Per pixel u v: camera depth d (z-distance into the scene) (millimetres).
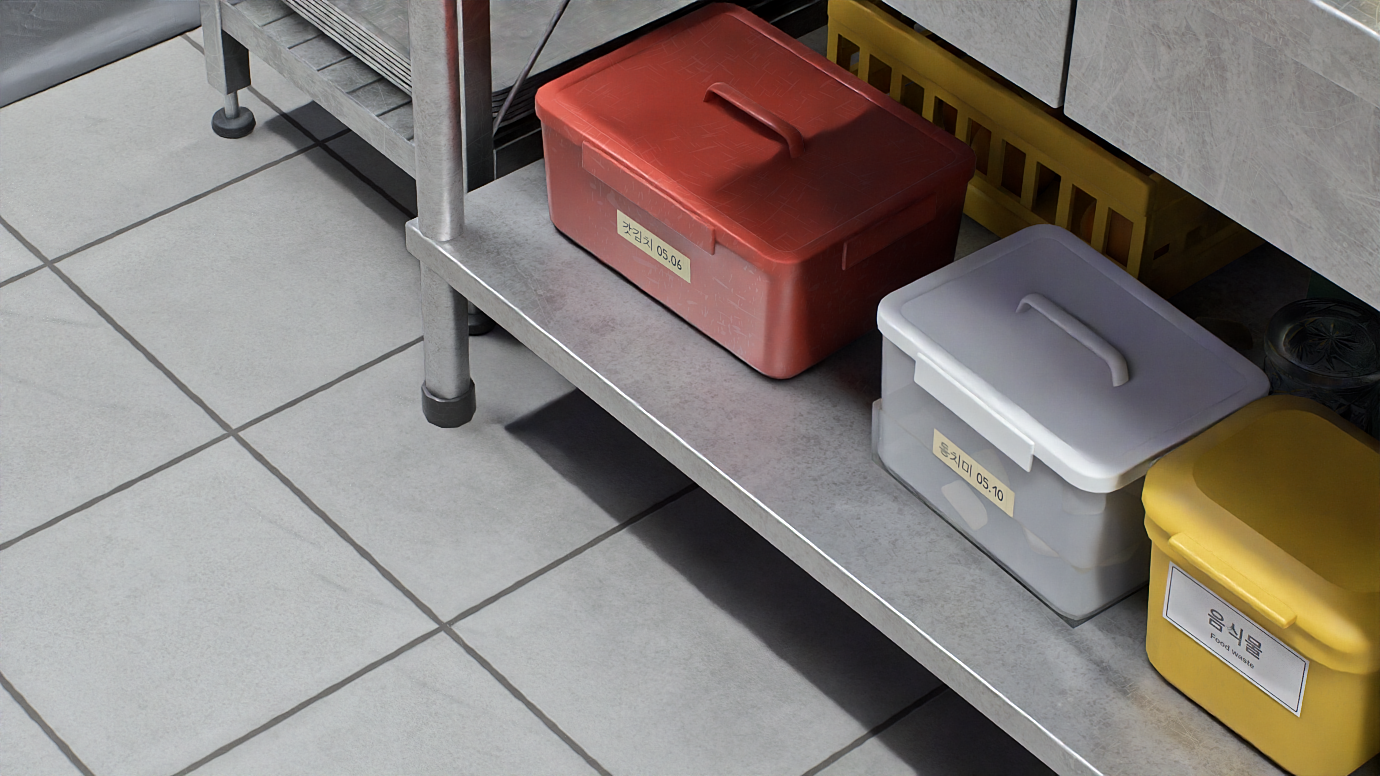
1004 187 2380
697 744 2224
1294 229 1554
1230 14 1507
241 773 2191
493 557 2375
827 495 2145
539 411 2515
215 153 2791
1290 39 1481
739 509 2161
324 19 2625
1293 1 1468
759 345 2219
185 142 2803
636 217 2267
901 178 2231
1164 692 2001
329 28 2623
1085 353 2045
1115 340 2056
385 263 2667
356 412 2508
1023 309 2074
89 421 2492
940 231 2270
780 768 2207
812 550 2105
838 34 2439
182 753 2205
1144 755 1956
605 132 2269
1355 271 1531
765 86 2321
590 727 2235
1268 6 1483
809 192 2215
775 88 2320
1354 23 1444
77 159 2778
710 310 2249
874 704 2260
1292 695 1890
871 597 2070
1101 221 2275
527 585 2351
